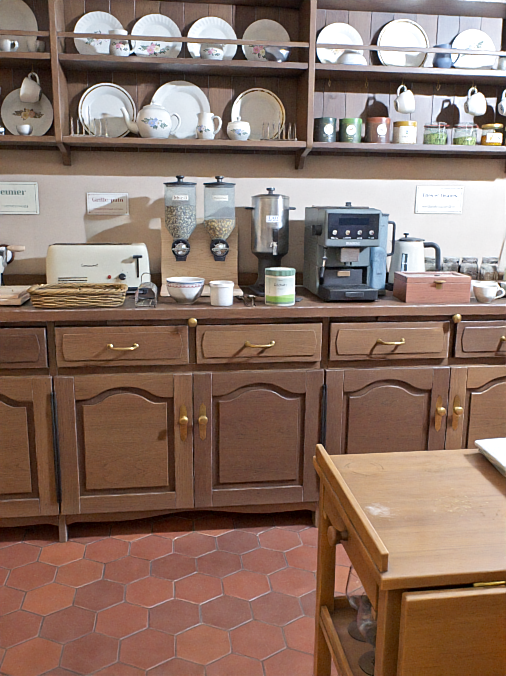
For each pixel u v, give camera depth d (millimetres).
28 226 2708
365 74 2610
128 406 2374
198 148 2705
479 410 2570
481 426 2587
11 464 2361
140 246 2564
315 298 2557
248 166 2778
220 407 2423
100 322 2315
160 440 2418
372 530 897
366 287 2505
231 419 2439
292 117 2747
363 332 2431
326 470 1125
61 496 2402
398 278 2559
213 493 2489
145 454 2422
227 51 2638
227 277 2767
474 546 912
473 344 2502
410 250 2719
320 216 2481
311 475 2528
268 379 2422
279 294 2357
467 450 1256
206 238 2722
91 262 2529
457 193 2922
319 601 1245
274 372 2420
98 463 2405
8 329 2258
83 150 2662
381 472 1152
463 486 1100
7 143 2536
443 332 2479
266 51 2537
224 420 2436
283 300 2363
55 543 2471
